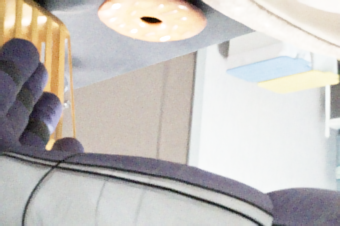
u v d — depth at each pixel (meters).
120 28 0.265
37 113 0.196
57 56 0.275
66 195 0.094
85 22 0.284
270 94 2.112
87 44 0.317
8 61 0.153
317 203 0.083
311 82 1.873
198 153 1.781
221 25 0.272
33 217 0.096
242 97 1.992
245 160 1.954
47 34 0.246
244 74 1.849
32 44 0.165
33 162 0.102
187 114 1.788
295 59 1.674
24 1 0.235
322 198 0.084
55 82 0.273
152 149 1.663
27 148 0.108
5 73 0.148
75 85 0.411
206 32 0.283
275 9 0.122
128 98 1.626
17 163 0.103
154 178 0.090
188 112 1.792
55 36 0.277
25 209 0.097
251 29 0.274
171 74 1.763
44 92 0.205
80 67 0.364
